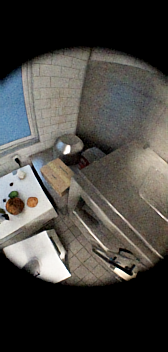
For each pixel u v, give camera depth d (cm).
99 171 36.9
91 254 111.5
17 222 57.8
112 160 43.1
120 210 28.2
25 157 99.8
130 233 23.9
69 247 113.2
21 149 88.6
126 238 22.9
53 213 96.9
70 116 102.8
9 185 73.7
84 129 113.2
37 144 99.9
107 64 51.9
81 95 89.0
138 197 32.8
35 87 55.1
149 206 31.0
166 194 36.9
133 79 47.1
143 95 49.0
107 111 77.4
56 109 84.0
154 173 41.9
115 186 33.9
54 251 56.5
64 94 76.4
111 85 61.2
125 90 56.0
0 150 77.3
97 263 103.0
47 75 53.1
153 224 26.4
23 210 65.2
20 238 85.6
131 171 41.2
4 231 49.8
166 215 29.5
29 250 51.6
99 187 32.2
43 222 98.9
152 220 27.4
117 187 33.8
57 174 82.0
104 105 76.4
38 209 69.4
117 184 34.7
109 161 42.1
